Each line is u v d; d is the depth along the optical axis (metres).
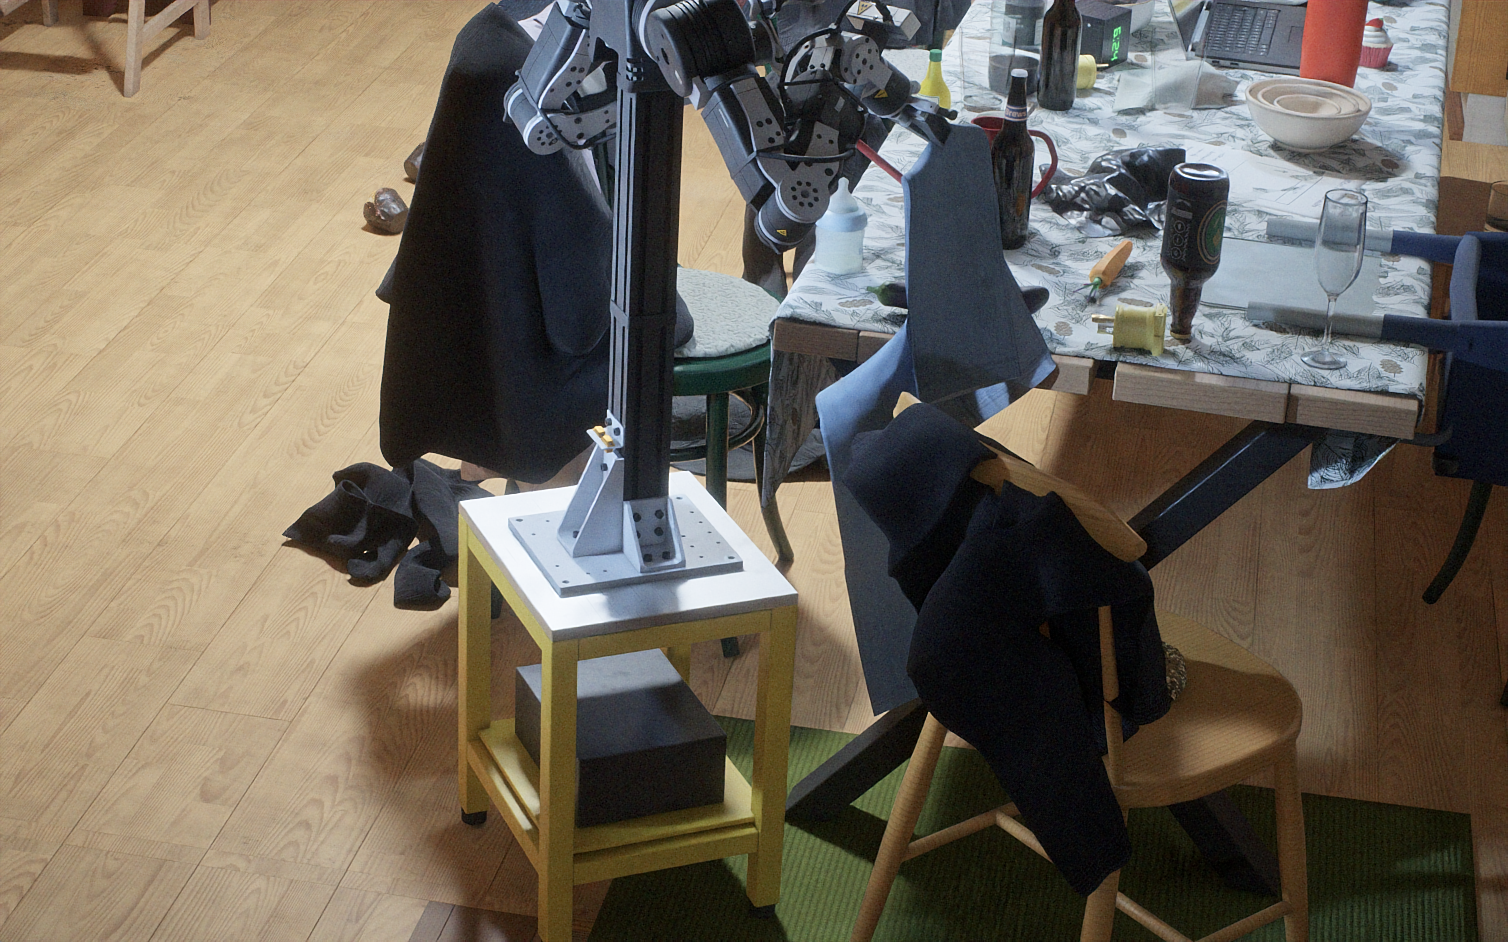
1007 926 3.759
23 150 6.277
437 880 3.803
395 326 4.133
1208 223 3.512
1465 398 3.638
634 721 3.692
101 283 5.605
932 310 3.481
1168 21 4.877
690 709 3.726
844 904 3.789
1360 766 4.173
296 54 6.969
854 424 3.529
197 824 3.894
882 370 3.521
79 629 4.363
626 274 3.468
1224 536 4.830
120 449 4.937
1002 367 3.532
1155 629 3.091
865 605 3.647
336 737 4.117
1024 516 3.034
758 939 3.708
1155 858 3.921
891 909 3.783
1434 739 4.252
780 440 3.764
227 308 5.518
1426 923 3.804
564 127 3.555
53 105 6.559
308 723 4.148
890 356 3.518
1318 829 4.005
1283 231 3.937
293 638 4.370
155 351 5.319
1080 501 3.016
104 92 6.656
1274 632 4.532
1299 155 4.273
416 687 4.256
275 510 4.755
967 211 3.454
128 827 3.879
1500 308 3.911
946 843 3.613
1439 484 5.056
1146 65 4.641
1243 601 4.622
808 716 4.233
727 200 6.174
